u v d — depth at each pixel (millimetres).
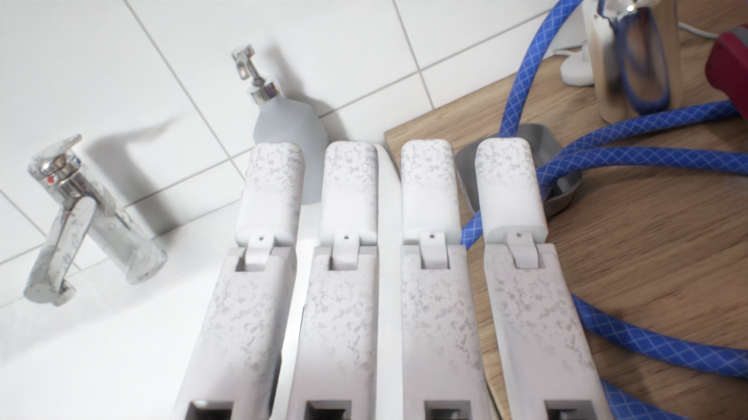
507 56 615
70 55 538
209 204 655
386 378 345
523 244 118
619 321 295
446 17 579
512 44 608
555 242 381
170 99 578
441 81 618
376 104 620
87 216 508
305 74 587
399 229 468
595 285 337
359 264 112
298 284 557
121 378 590
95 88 559
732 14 531
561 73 551
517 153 130
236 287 108
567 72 538
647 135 435
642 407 254
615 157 369
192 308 560
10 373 563
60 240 466
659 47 397
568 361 92
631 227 364
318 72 589
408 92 619
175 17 535
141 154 606
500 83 615
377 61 593
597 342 306
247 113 601
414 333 98
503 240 123
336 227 119
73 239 477
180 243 617
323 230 120
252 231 120
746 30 308
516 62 621
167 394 596
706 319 291
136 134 593
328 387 90
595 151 370
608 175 415
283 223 121
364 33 574
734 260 313
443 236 120
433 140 134
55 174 502
